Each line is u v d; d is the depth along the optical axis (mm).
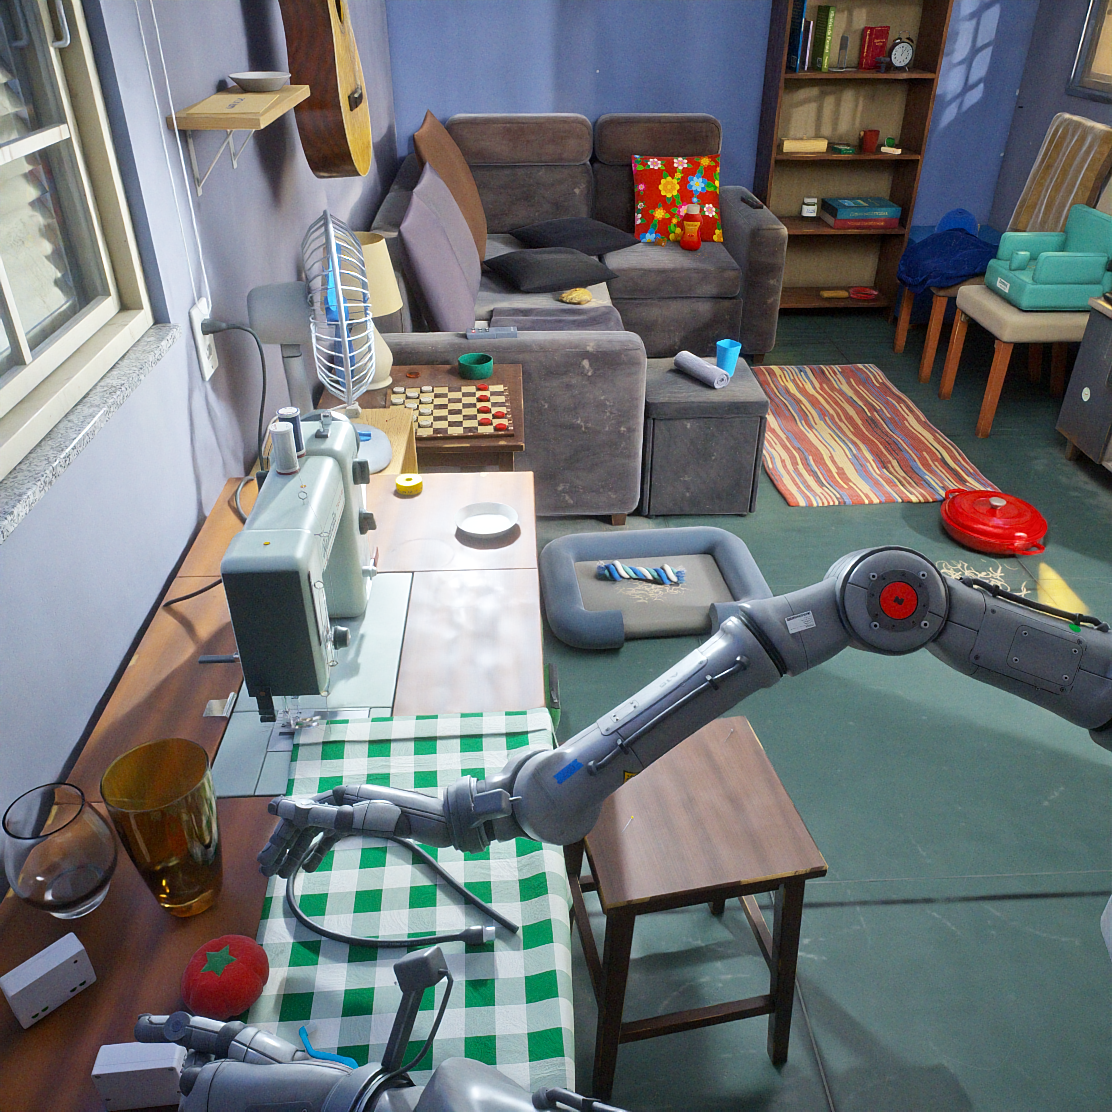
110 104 1267
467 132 4078
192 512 1501
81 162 1258
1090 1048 1532
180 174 1483
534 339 2609
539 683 1120
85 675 1121
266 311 1623
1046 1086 1480
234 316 1750
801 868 1264
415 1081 722
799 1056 1518
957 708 2227
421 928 835
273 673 960
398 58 4129
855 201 4437
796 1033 1551
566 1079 720
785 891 1305
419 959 539
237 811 950
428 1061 735
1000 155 4475
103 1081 682
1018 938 1704
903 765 2068
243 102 1552
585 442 2724
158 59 1401
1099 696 790
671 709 797
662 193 4118
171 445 1417
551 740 1033
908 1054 1522
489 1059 736
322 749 1022
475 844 804
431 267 2664
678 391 2800
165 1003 775
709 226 4145
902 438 3470
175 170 1461
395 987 788
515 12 4061
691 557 2698
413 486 1504
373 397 2355
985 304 3400
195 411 1526
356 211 3146
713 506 2940
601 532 2707
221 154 1695
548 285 3443
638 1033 1397
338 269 1540
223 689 1108
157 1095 698
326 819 788
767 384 3901
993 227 4589
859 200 4455
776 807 1355
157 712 1073
